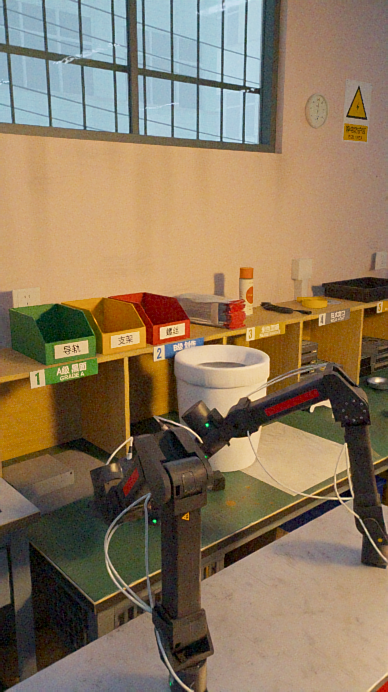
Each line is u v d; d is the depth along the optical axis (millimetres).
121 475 1177
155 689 984
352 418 1225
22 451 1835
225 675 1013
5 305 1785
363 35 2638
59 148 1806
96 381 1840
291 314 2253
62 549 1347
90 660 1045
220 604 1186
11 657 1862
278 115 2424
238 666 1032
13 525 1190
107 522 1158
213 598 1203
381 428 2053
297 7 2346
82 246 1918
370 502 1276
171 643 938
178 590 925
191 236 2208
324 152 2614
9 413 1782
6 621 1987
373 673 1019
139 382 2085
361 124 2744
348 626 1128
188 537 913
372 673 1019
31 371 1515
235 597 1206
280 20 2346
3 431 1781
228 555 2255
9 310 1700
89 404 1897
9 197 1733
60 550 1344
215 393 1634
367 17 2633
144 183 2029
